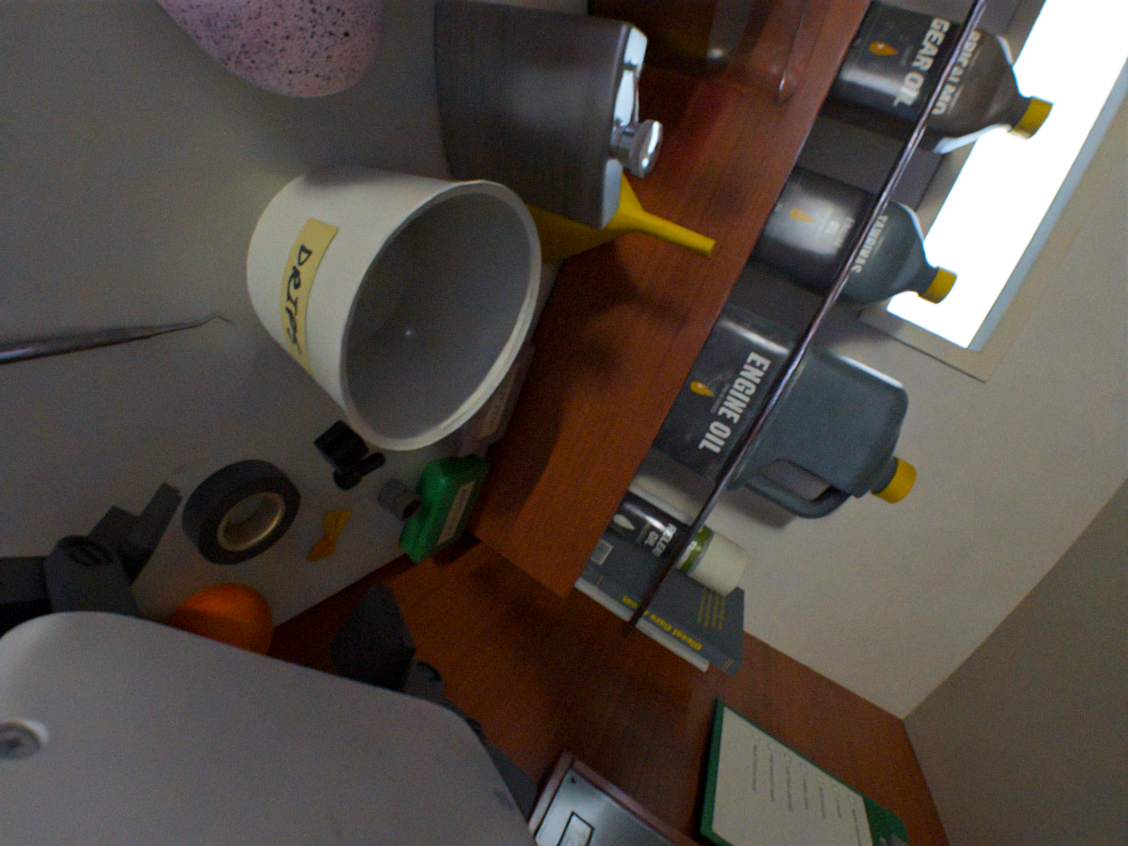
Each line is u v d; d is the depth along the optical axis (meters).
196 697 0.057
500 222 0.206
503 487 0.510
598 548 0.549
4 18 0.084
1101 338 0.407
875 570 0.543
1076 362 0.421
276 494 0.235
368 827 0.054
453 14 0.181
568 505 0.476
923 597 0.523
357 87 0.178
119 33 0.105
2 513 0.134
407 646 0.127
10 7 0.084
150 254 0.144
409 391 0.240
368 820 0.055
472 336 0.256
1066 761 0.322
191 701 0.055
